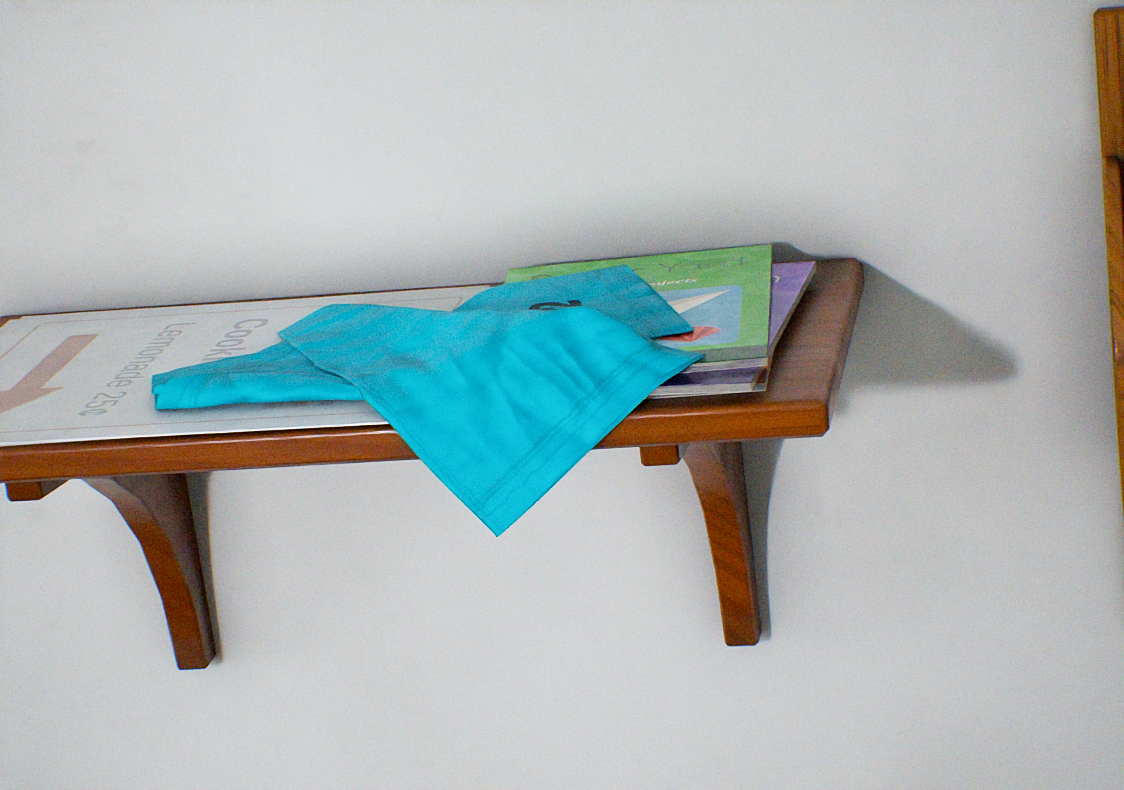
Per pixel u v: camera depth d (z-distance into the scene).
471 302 1.582
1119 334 1.518
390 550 1.731
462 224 1.655
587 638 1.728
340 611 1.751
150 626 1.776
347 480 1.721
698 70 1.601
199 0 1.637
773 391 1.411
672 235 1.635
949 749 1.712
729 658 1.717
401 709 1.766
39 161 1.687
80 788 1.823
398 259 1.669
